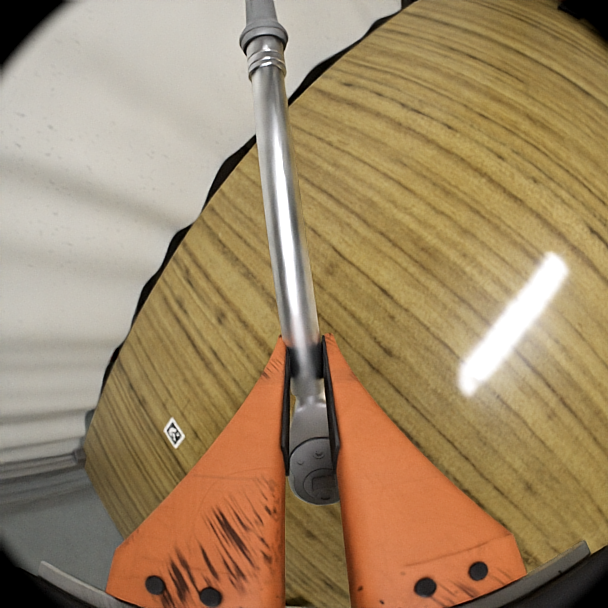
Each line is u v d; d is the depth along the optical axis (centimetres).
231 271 45.0
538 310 27.8
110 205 36.7
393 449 6.9
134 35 19.9
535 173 28.3
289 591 35.9
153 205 41.3
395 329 34.5
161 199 41.4
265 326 41.6
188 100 33.4
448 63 33.4
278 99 10.3
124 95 26.7
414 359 33.3
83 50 17.0
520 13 26.7
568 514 21.8
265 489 5.9
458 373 31.1
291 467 11.6
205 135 41.3
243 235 44.8
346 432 7.5
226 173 61.5
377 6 35.9
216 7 23.5
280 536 5.1
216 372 44.5
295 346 11.2
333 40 38.8
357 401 8.6
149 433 51.0
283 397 9.0
